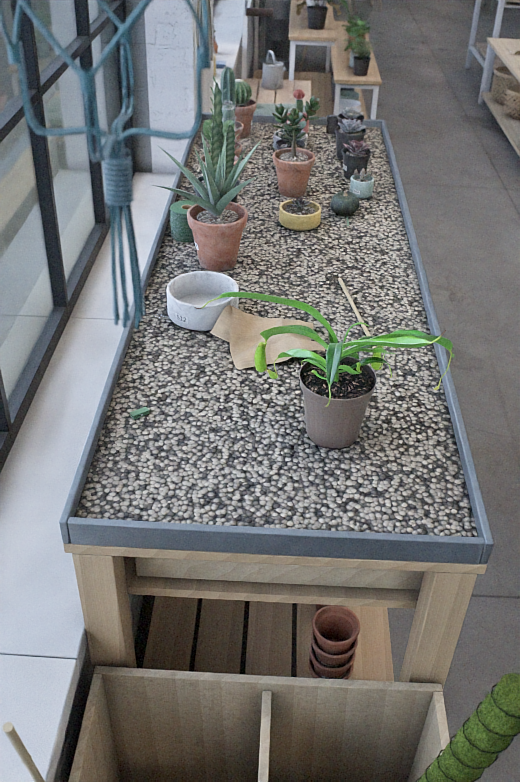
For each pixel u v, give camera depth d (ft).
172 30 8.091
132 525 3.596
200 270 5.686
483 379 9.320
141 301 2.232
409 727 4.341
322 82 17.993
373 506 3.834
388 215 6.523
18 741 2.553
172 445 4.157
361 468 4.050
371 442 4.215
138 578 4.201
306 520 3.750
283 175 6.641
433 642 4.005
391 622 6.528
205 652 5.421
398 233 6.255
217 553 3.676
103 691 4.201
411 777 4.570
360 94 17.321
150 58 8.268
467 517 3.788
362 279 5.639
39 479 4.951
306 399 4.043
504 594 6.782
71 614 4.141
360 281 5.614
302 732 4.415
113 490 3.878
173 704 4.303
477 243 12.205
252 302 5.344
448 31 23.992
